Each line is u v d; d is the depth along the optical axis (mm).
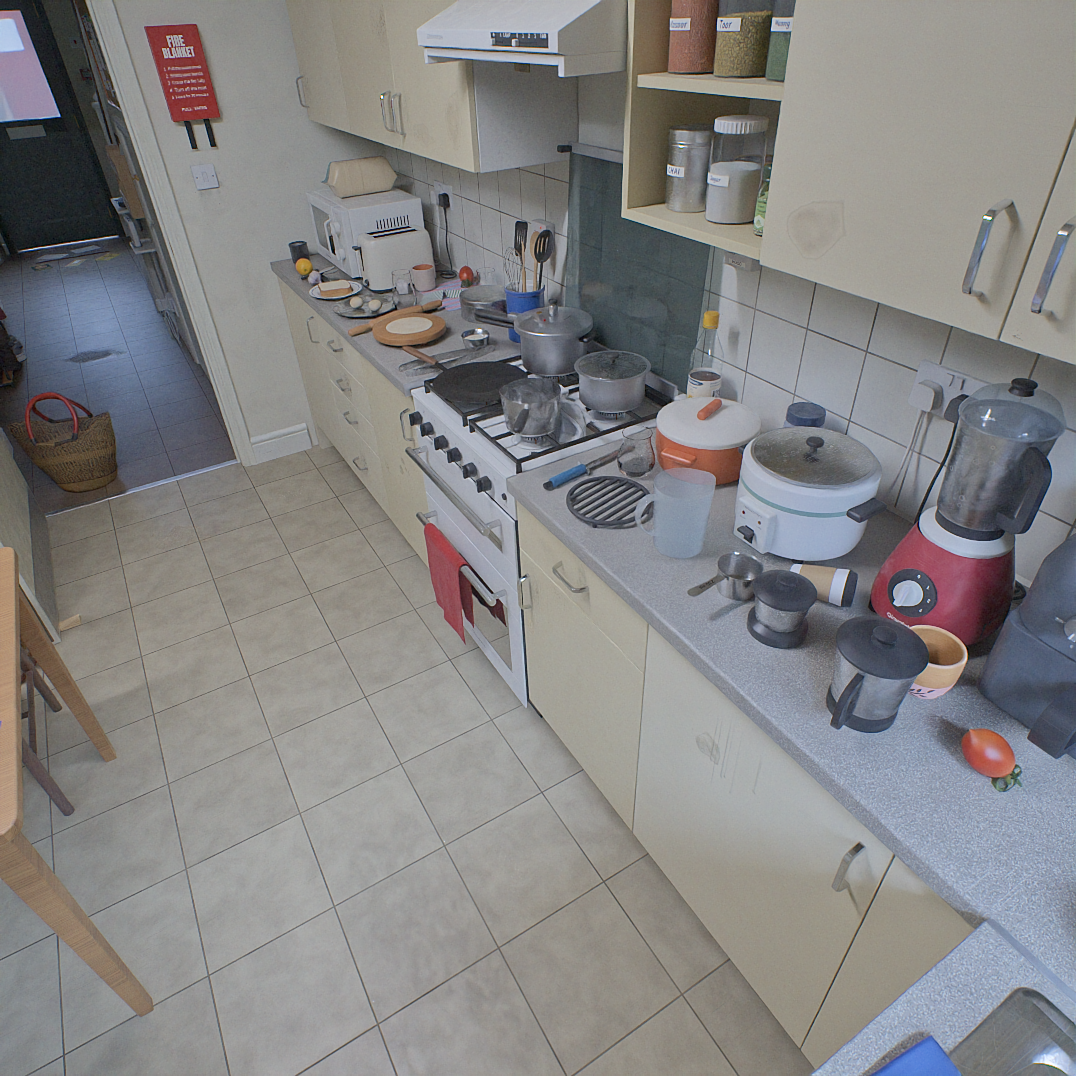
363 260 2670
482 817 1960
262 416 3453
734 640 1198
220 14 2624
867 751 1015
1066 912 831
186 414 4007
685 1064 1492
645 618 1291
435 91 1891
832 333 1461
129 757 2164
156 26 2516
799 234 1069
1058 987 769
